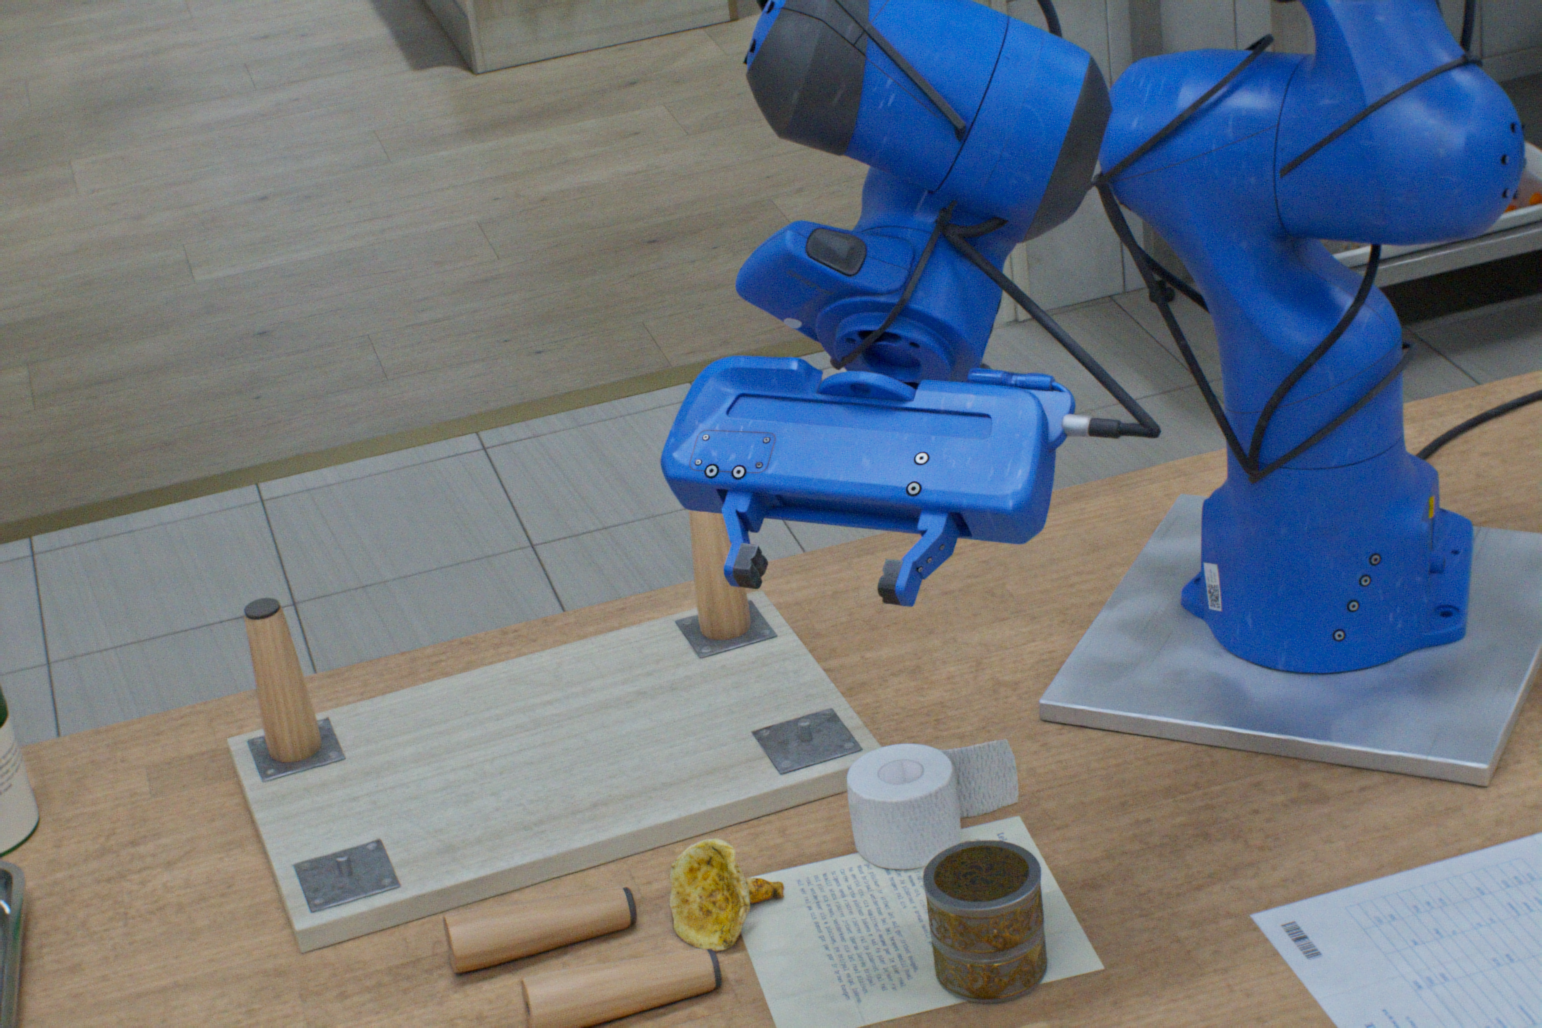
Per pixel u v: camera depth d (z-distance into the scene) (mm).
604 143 5300
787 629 1946
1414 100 1640
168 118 5721
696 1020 1614
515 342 4561
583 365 4453
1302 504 1780
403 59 5868
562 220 4991
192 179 5396
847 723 1833
